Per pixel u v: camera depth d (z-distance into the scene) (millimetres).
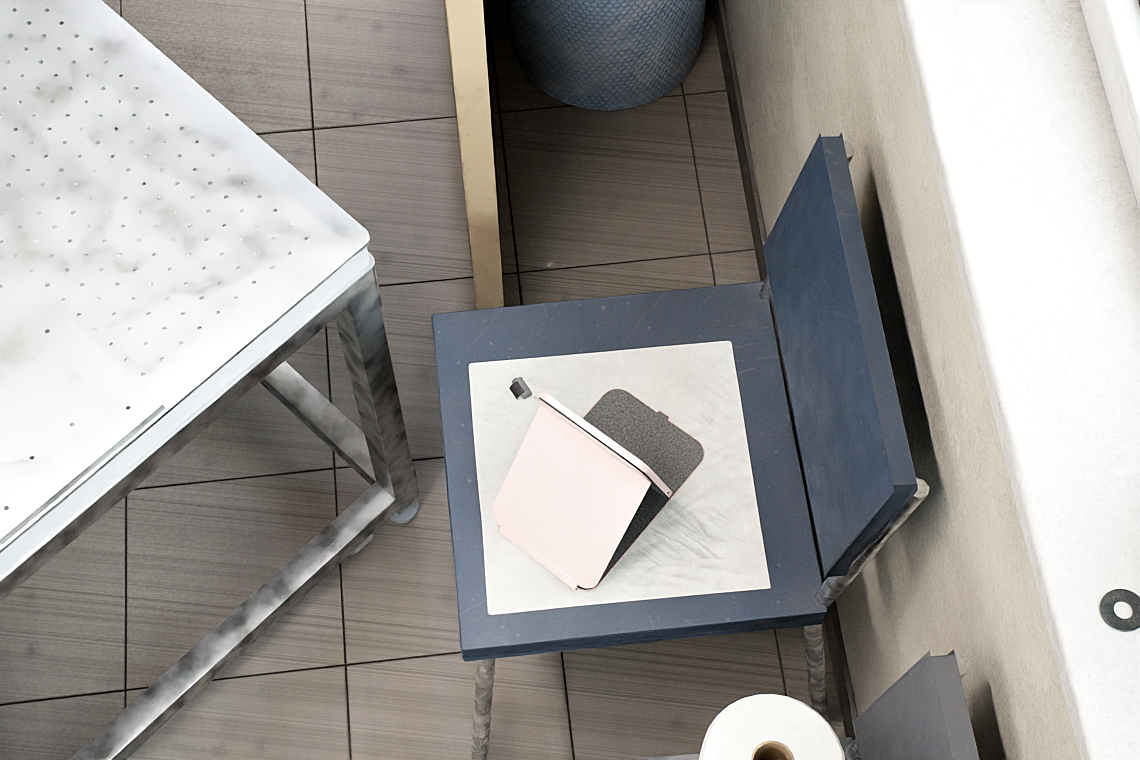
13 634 2532
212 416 1905
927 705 1671
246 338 1847
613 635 2027
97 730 2471
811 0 2235
